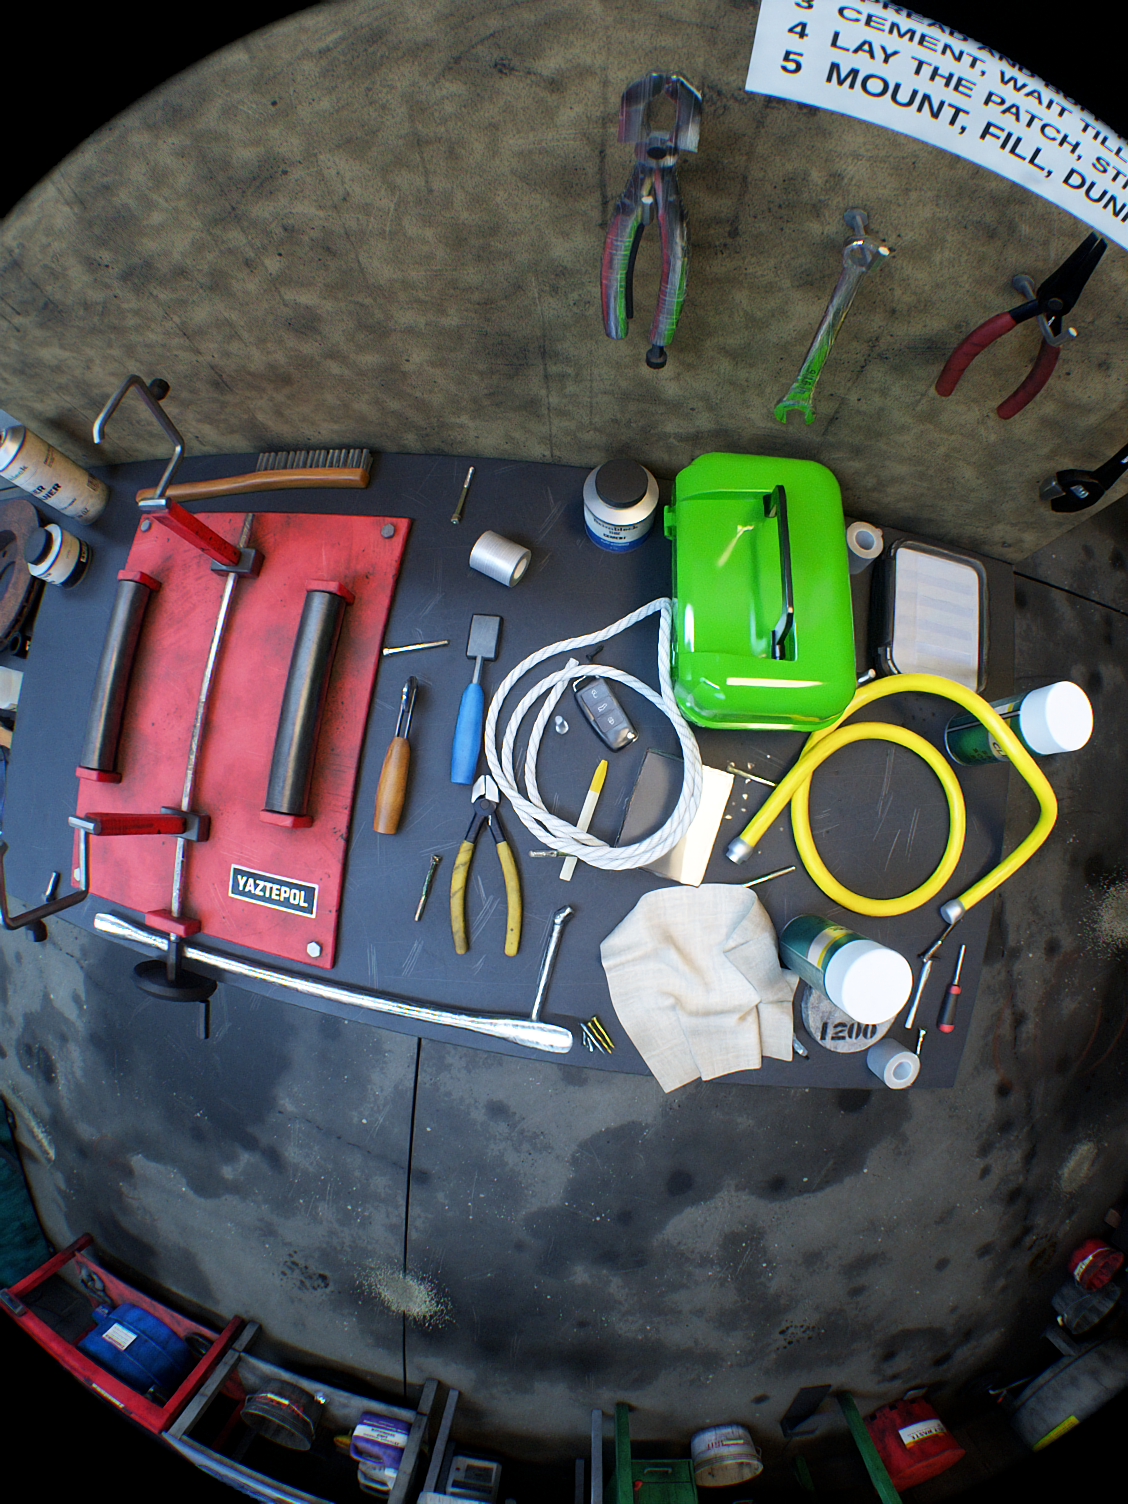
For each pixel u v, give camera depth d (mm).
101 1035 1470
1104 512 1618
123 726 631
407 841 634
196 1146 1449
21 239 184
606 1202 1457
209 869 620
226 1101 1465
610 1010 623
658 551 658
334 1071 1479
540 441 616
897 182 226
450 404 557
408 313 419
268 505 662
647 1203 1457
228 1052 1477
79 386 459
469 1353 1402
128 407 525
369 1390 1344
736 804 639
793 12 113
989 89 118
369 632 640
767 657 514
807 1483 1121
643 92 174
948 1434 1037
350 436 627
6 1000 1467
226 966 608
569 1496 1163
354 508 661
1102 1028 1491
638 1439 1363
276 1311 1399
